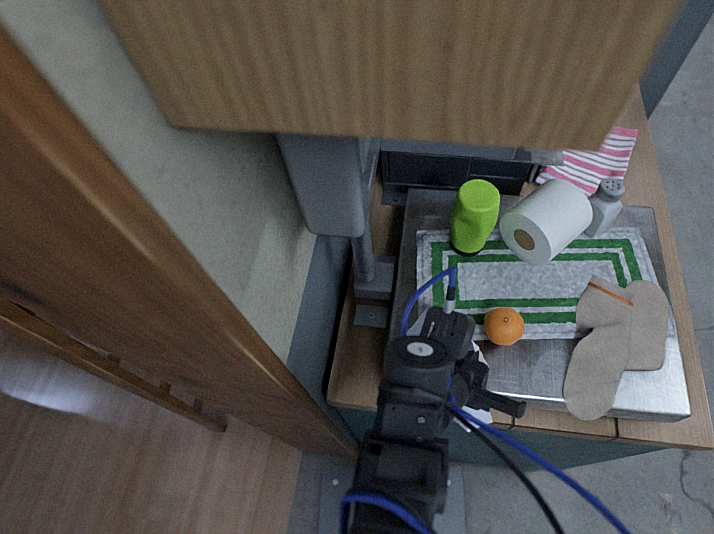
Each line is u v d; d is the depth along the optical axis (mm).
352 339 771
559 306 688
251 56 198
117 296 314
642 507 1361
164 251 258
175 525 1419
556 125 208
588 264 720
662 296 682
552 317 680
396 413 368
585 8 158
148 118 230
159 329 376
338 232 447
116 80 203
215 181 311
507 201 796
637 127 972
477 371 477
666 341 654
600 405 615
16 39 152
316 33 184
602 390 623
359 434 1156
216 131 304
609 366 629
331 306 769
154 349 448
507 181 833
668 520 1337
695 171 1988
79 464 1528
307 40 187
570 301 691
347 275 901
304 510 1421
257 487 1463
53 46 166
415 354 381
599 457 953
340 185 378
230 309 357
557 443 854
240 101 224
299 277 550
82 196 196
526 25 167
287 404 634
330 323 775
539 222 643
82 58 181
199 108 232
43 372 1703
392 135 230
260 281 418
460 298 705
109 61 197
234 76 210
